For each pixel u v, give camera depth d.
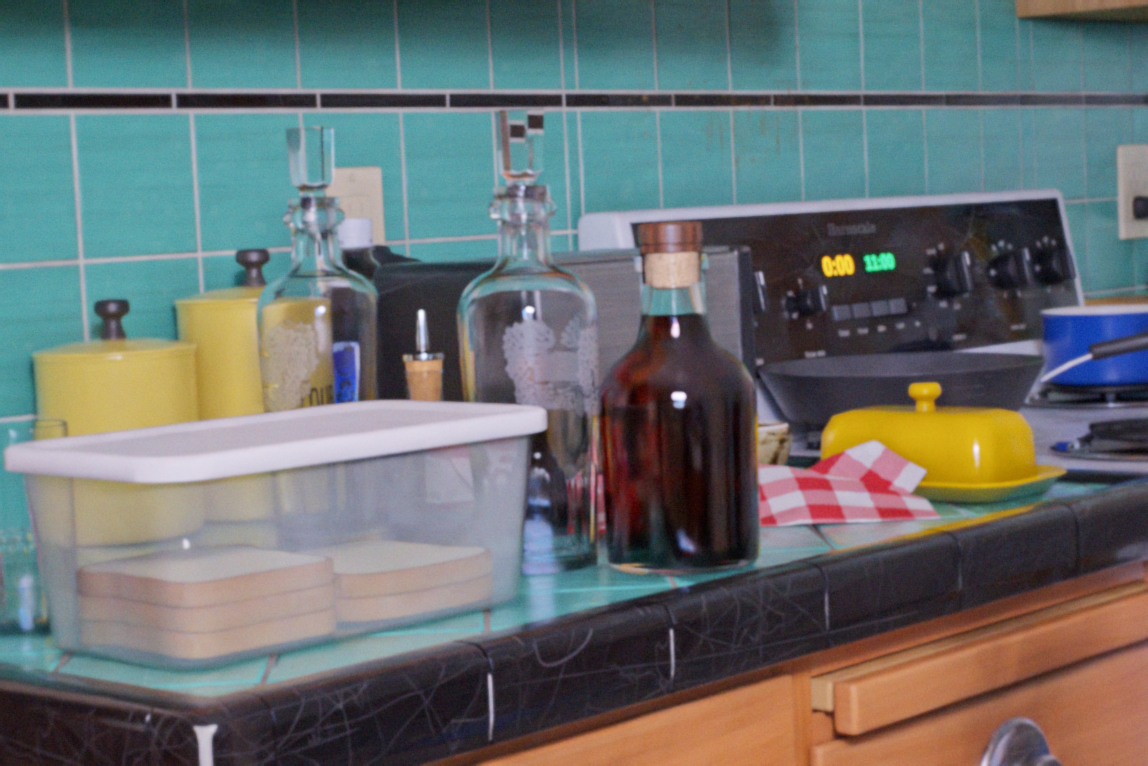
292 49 1.911
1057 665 1.607
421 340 1.602
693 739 1.353
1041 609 1.655
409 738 1.161
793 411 2.130
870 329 2.367
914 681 1.481
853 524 1.613
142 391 1.664
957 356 2.273
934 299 2.457
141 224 1.804
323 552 1.385
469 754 1.235
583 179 2.171
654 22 2.241
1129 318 2.372
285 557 1.283
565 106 2.151
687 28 2.274
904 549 1.478
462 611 1.340
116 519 1.665
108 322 1.704
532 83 2.118
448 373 1.777
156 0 1.810
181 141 1.830
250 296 1.754
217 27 1.854
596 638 1.262
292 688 1.118
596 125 2.181
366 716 1.140
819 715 1.459
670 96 2.256
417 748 1.167
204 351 1.760
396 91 1.998
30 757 1.159
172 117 1.824
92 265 1.772
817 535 1.579
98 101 1.772
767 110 2.369
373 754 1.144
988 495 1.678
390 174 1.993
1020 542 1.568
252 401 1.753
